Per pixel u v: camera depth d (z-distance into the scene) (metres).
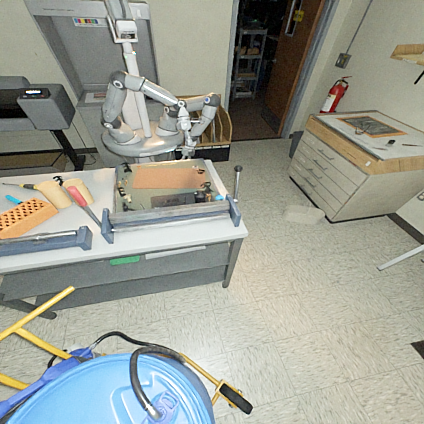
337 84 2.597
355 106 2.429
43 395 0.603
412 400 1.271
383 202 2.015
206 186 1.175
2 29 1.953
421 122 1.880
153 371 0.641
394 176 1.694
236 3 2.096
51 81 2.311
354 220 2.268
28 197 1.151
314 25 2.479
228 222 1.063
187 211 1.011
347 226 2.211
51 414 0.567
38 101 1.854
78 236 0.890
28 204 1.021
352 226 2.213
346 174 1.825
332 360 1.388
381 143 1.702
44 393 0.602
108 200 1.151
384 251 2.002
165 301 1.622
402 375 1.350
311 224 2.217
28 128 2.011
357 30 2.242
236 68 4.286
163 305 1.600
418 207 2.028
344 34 2.405
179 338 1.449
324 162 2.040
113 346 1.407
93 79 2.337
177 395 0.601
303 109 3.166
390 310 1.622
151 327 1.492
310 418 1.201
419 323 1.565
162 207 1.004
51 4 1.545
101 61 2.227
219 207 1.035
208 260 1.321
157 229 1.020
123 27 1.003
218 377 1.309
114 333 1.098
